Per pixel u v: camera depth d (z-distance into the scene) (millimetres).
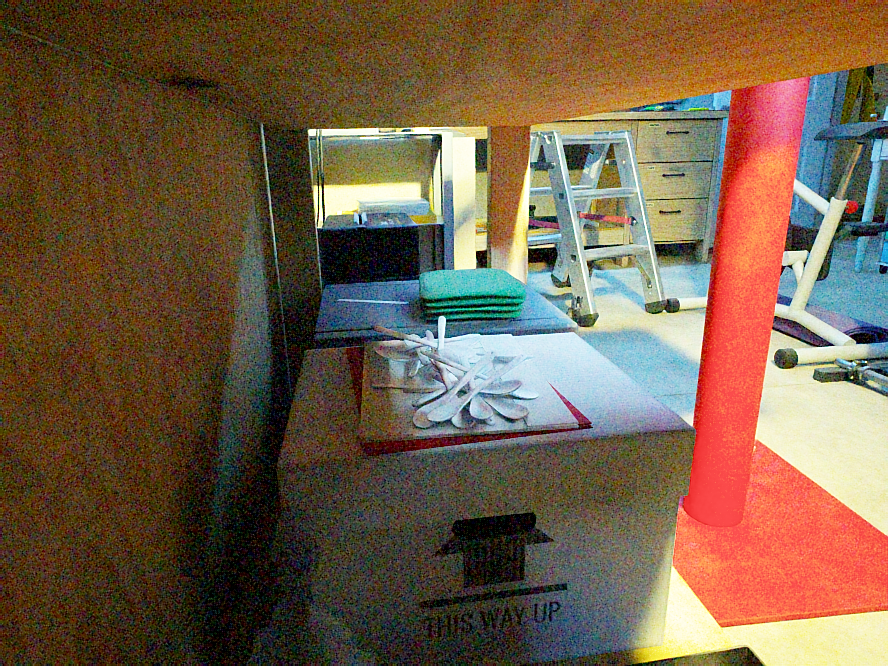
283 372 1321
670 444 570
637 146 3428
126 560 435
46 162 358
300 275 1295
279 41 293
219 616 673
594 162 2730
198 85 458
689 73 453
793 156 901
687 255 3972
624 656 642
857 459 1343
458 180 1965
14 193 322
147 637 464
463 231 2018
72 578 357
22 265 325
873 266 3473
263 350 1079
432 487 545
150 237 529
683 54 362
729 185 943
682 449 574
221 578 692
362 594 575
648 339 2229
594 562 606
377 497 540
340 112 767
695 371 1897
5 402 302
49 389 345
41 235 347
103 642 391
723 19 266
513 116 934
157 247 546
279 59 346
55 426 349
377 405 614
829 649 838
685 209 3585
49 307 351
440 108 739
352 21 253
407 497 545
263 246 1156
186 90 488
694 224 3623
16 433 310
